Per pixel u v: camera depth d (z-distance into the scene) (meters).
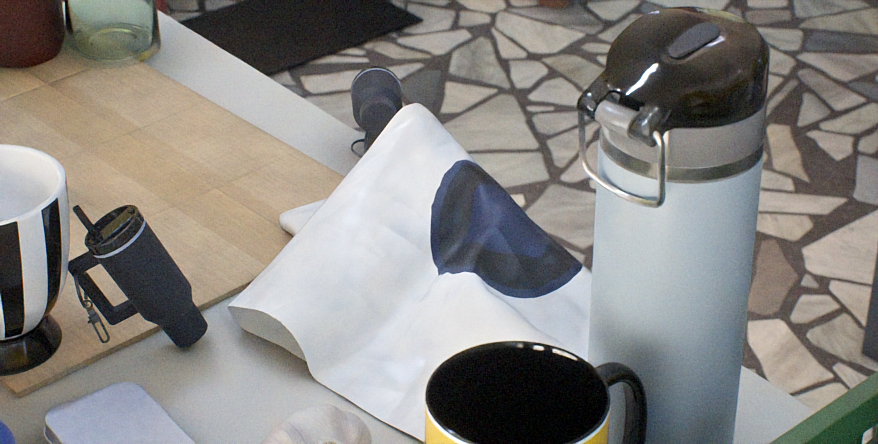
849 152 2.820
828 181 2.745
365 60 3.082
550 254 1.083
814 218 2.652
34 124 1.296
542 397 0.883
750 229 0.878
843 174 2.763
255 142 1.275
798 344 2.378
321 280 1.059
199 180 1.229
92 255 1.032
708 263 0.868
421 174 1.107
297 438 0.914
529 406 0.888
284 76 3.030
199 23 3.188
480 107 2.939
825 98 2.975
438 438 0.822
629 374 0.876
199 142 1.274
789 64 3.081
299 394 1.032
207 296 1.109
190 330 1.055
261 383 1.041
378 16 3.212
